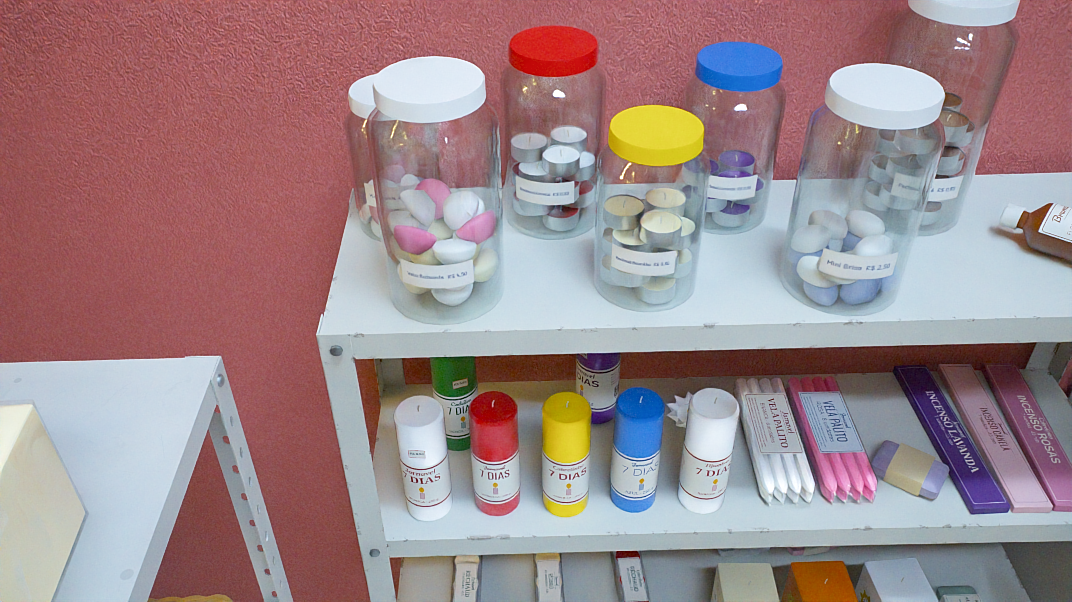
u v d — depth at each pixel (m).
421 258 0.814
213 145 1.013
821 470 1.053
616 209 0.836
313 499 1.385
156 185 1.043
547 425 0.958
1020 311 0.843
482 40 0.945
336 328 0.836
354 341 0.834
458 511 1.045
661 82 0.979
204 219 1.072
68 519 0.621
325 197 1.057
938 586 1.295
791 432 1.091
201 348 1.194
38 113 0.985
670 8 0.929
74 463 0.686
